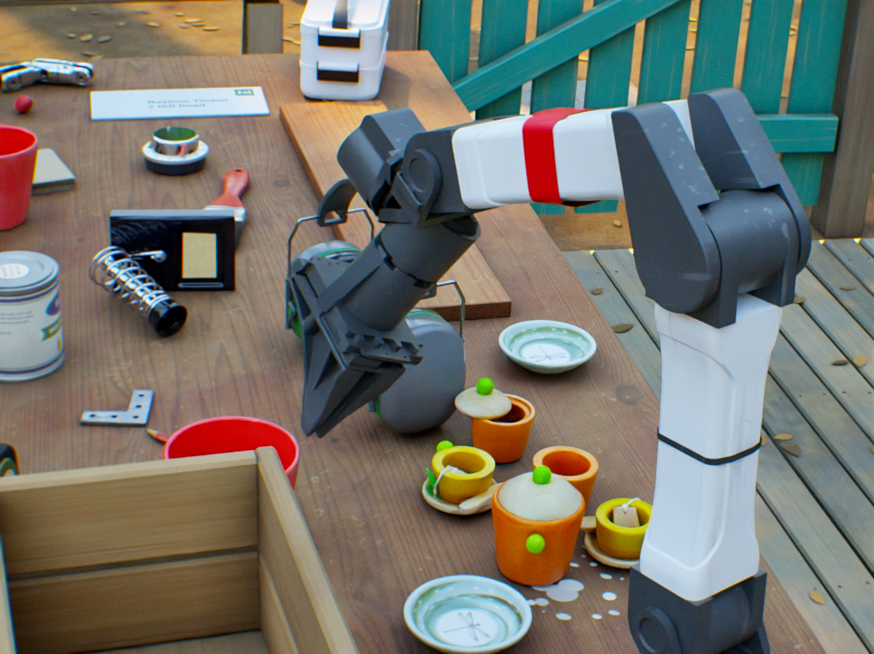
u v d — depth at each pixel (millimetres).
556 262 1904
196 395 1568
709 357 1009
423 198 1169
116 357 1618
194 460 1135
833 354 3473
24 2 3289
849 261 3904
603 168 1041
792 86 3838
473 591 1311
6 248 1810
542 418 1591
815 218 4057
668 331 1026
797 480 3017
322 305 1244
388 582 1336
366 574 1343
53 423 1498
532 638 1289
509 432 1488
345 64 2272
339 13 2248
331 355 1254
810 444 3134
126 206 1938
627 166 996
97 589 1144
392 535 1395
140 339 1655
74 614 1146
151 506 1130
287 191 2017
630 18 3601
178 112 2213
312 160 2062
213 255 1741
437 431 1552
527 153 1095
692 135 1041
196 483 1135
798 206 1019
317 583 1025
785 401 3273
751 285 1006
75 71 2267
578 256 3787
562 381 1658
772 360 3424
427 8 3491
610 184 1038
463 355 1521
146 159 2034
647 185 987
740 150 1013
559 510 1318
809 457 3091
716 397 1022
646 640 1107
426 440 1536
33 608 1132
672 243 983
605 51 3658
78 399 1540
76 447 1466
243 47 3097
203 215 1718
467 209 1151
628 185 999
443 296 1759
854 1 3781
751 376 1032
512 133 1104
